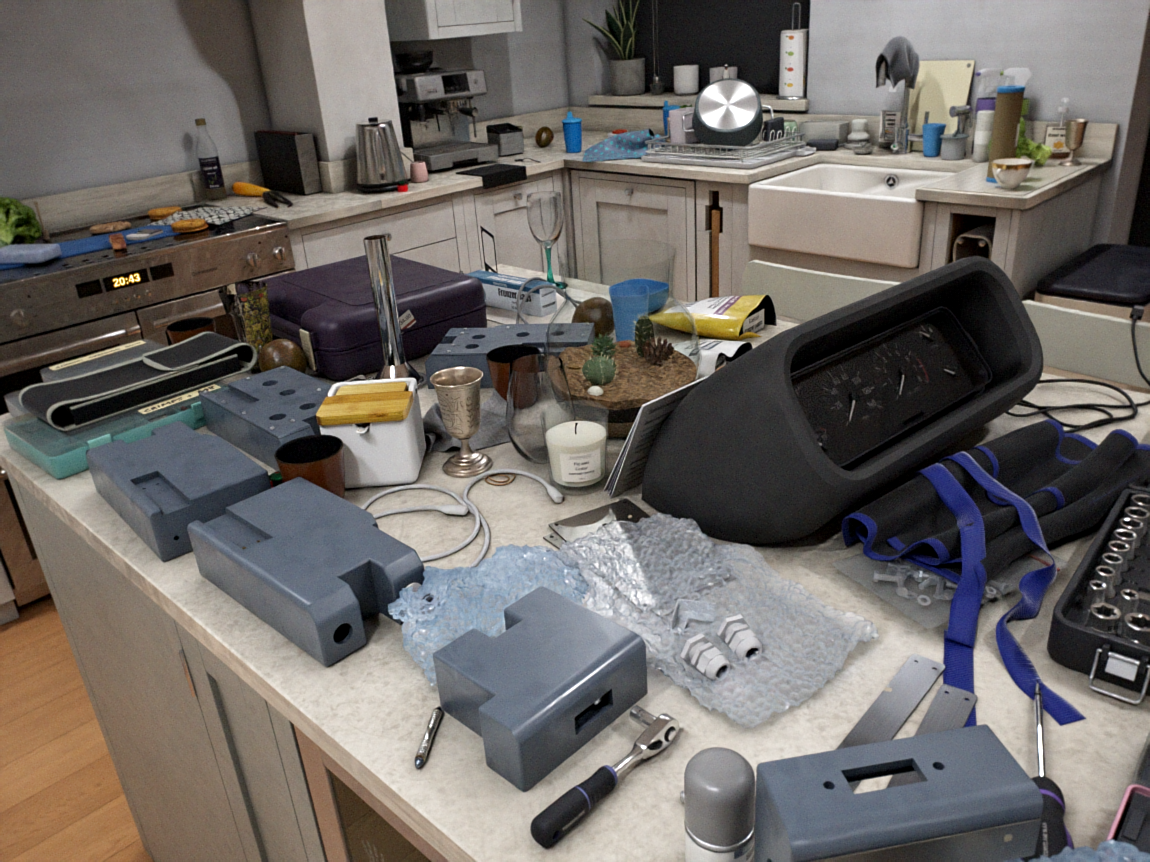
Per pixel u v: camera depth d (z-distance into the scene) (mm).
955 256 2657
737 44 3767
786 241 2965
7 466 1334
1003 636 814
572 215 3635
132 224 2901
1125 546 863
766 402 894
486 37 3884
